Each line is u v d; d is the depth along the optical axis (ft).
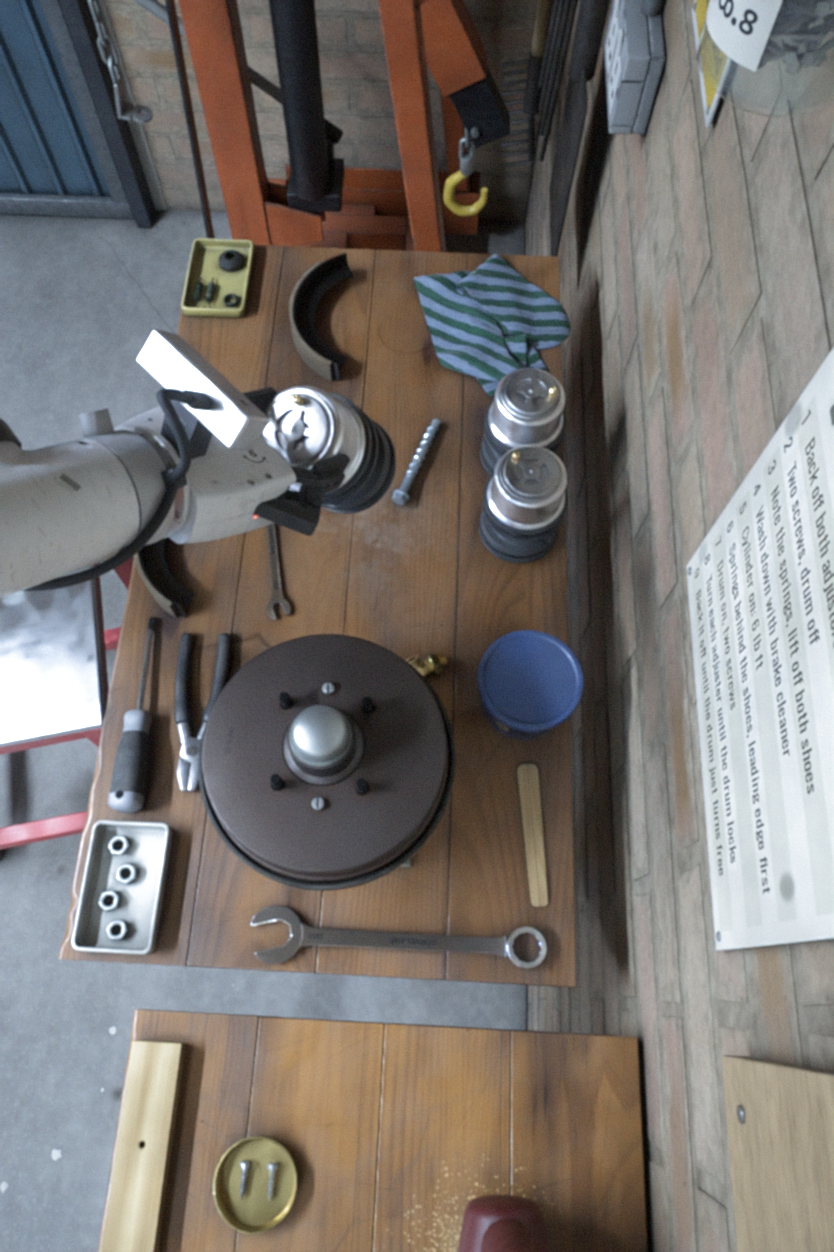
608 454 3.595
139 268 7.473
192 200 7.621
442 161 7.142
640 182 3.249
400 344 3.667
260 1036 2.655
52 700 3.685
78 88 6.548
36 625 3.817
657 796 2.630
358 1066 2.623
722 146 2.302
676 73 2.807
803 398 1.677
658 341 2.883
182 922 2.781
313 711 2.371
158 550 3.229
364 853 2.395
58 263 7.496
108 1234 2.411
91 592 3.878
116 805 2.829
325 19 6.143
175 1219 2.474
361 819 2.424
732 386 2.158
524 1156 2.533
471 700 3.066
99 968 5.329
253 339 3.677
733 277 2.171
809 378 1.701
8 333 7.205
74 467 1.673
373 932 2.744
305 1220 2.473
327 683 2.558
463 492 3.391
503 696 2.852
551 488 2.940
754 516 1.900
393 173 6.963
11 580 1.584
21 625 3.817
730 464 2.135
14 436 1.690
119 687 3.084
